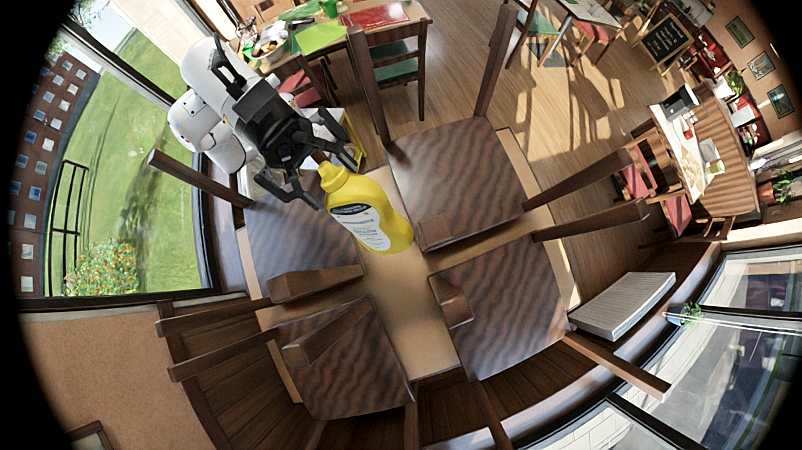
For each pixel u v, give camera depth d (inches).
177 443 8.36
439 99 63.31
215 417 15.17
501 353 23.11
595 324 37.66
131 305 11.84
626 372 12.23
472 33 68.72
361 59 14.39
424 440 30.57
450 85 64.17
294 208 26.10
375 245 14.21
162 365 12.30
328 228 25.64
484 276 24.53
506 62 66.01
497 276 24.49
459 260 27.45
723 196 28.96
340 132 10.88
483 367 22.91
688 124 30.72
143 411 7.09
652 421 14.58
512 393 35.64
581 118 62.33
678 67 72.90
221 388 18.72
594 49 69.23
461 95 63.49
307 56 33.91
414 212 25.73
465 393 42.18
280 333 23.80
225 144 14.68
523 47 67.63
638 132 57.65
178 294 22.39
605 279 54.16
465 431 29.94
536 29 47.72
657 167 54.51
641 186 39.74
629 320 31.94
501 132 29.97
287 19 36.28
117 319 8.98
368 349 23.51
